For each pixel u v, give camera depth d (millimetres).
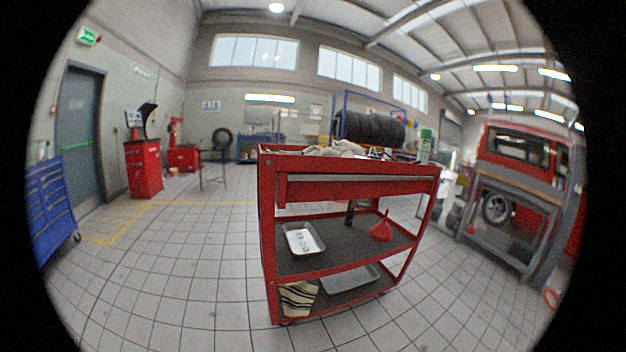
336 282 822
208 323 540
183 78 3512
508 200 1208
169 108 3156
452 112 8031
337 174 421
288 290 722
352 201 829
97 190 1042
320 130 5651
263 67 4404
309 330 618
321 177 404
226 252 1147
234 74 4196
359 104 5800
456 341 326
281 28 4045
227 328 549
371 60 5356
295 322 664
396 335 529
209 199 2076
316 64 4861
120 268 557
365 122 2412
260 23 3763
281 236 732
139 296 472
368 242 719
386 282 800
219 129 4306
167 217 1425
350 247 681
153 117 2438
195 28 2915
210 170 3712
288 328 622
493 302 412
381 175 467
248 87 4483
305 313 596
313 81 5038
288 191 413
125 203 1417
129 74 1234
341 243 710
